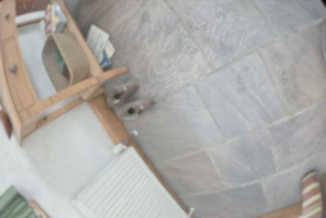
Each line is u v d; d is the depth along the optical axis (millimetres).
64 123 940
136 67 1048
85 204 735
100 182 868
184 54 885
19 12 740
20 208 428
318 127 646
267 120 823
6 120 453
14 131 526
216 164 1106
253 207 1126
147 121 1195
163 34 880
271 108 785
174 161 1255
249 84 796
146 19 875
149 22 877
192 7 741
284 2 480
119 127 1264
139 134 1285
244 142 945
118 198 911
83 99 1044
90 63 886
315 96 605
